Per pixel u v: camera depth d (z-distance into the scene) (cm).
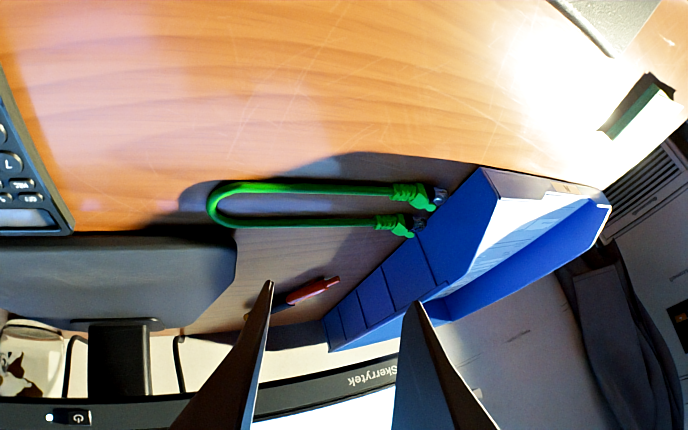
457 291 50.1
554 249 33.9
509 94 12.6
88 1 5.1
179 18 6.6
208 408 5.7
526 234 31.4
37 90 6.3
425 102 12.0
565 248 32.5
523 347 57.8
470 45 9.9
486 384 49.2
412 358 9.9
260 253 20.1
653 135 18.5
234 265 17.8
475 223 17.6
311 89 10.2
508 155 17.4
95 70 6.8
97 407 12.6
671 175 79.4
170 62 7.6
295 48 8.6
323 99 10.7
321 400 18.8
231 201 14.4
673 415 43.2
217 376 6.4
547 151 18.1
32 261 11.2
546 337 62.4
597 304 61.3
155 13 6.2
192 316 24.4
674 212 74.9
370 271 29.5
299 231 18.9
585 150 19.5
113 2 5.4
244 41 7.9
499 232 27.4
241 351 7.2
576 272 71.0
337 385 19.7
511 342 57.4
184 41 7.2
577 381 57.9
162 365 32.8
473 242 17.7
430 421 7.9
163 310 21.5
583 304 64.3
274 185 13.8
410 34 9.1
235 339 39.0
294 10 7.5
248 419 7.4
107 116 8.2
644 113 15.1
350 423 18.7
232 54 8.1
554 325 65.9
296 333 43.0
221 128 10.5
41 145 7.9
